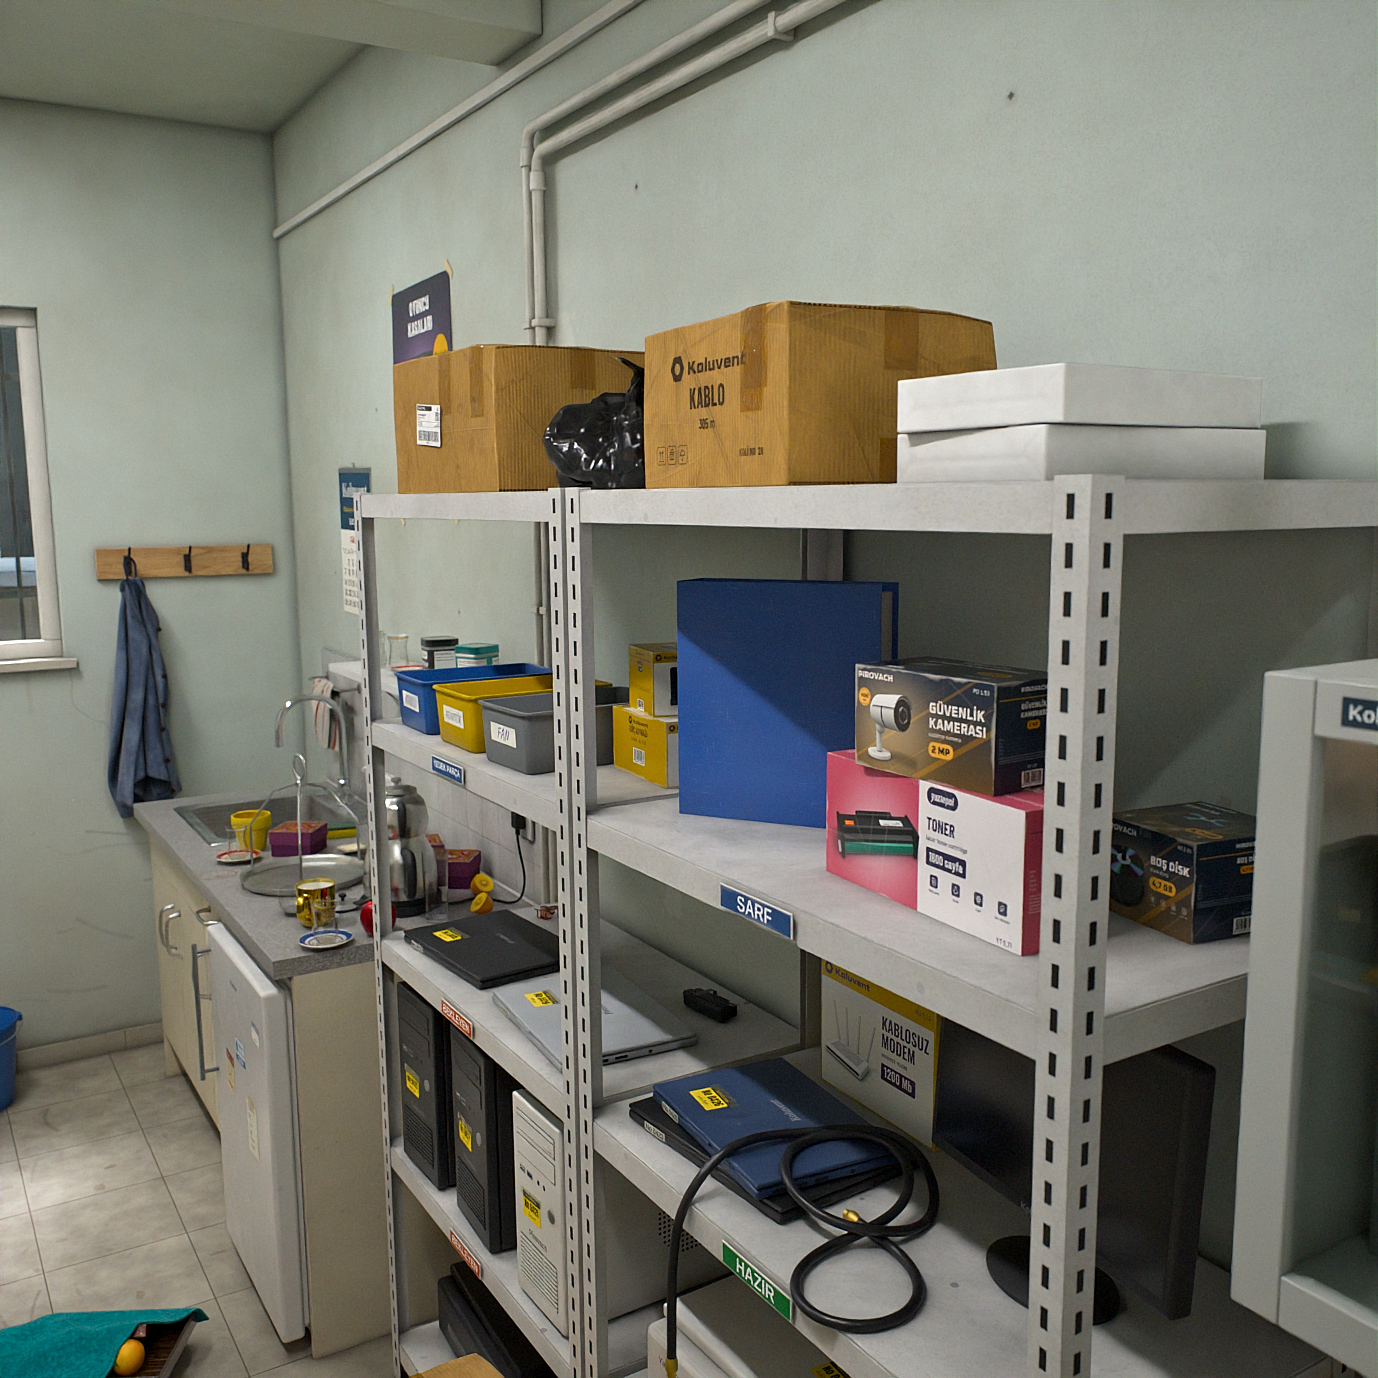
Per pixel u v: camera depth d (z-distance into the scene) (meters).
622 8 2.377
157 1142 3.836
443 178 3.184
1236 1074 1.474
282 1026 2.757
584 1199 1.896
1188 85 1.419
